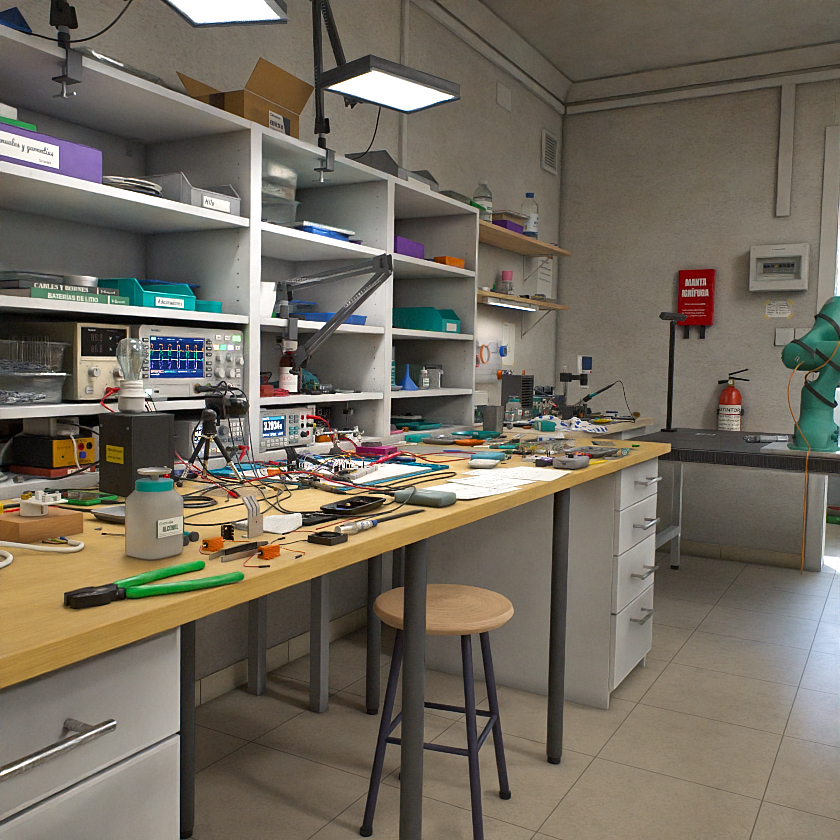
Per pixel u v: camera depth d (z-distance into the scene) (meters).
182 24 2.244
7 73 1.602
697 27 3.818
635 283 4.542
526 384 3.792
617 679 2.449
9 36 1.422
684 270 4.374
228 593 0.939
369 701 2.363
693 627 3.222
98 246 2.014
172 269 2.094
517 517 2.549
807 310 4.129
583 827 1.817
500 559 2.584
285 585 1.027
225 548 1.114
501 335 4.127
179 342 1.813
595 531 2.429
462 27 3.574
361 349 2.544
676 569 4.130
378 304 2.506
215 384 1.911
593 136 4.622
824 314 3.083
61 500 1.156
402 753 1.459
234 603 0.948
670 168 4.425
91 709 0.823
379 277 1.902
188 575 0.973
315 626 2.365
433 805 1.894
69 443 1.588
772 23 3.759
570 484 1.917
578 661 2.472
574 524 2.460
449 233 3.051
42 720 0.776
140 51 2.127
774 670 2.784
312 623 2.370
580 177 4.669
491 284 3.999
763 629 3.217
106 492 1.541
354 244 2.341
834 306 3.088
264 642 2.499
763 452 2.978
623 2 3.570
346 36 2.889
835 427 2.986
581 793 1.960
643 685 2.628
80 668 0.809
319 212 2.599
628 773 2.061
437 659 2.710
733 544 4.349
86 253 1.985
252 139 1.955
